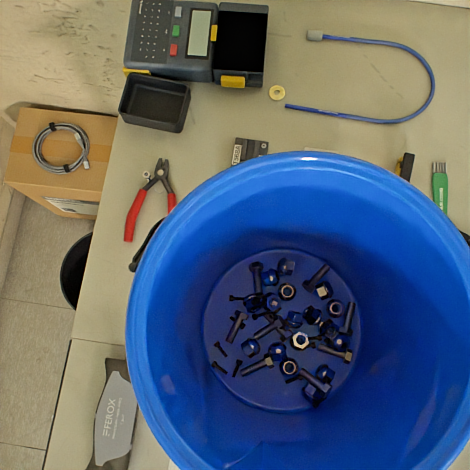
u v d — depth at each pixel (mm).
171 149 626
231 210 388
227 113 635
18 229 1513
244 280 583
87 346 578
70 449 555
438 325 370
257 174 340
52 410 1406
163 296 364
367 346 543
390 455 336
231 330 556
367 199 367
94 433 543
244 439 405
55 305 1466
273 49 653
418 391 376
